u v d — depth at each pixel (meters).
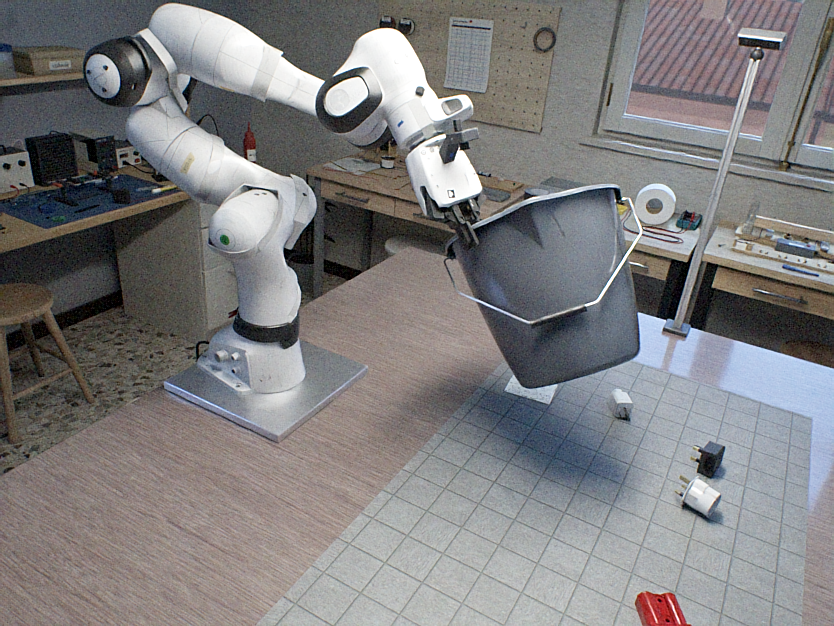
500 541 1.020
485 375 1.444
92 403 2.561
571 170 2.896
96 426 1.188
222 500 1.051
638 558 1.012
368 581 0.934
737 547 1.048
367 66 1.018
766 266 2.210
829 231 2.333
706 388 1.467
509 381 1.424
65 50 2.496
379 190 2.812
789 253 2.321
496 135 3.012
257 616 0.872
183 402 1.271
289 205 1.178
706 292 2.350
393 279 1.851
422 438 1.231
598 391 1.421
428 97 1.014
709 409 1.393
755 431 1.335
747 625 0.919
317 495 1.078
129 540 0.966
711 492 1.086
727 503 1.138
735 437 1.311
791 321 2.665
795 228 2.370
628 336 1.033
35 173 2.477
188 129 1.166
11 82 2.329
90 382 2.682
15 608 0.854
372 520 1.038
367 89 1.006
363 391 1.352
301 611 0.882
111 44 1.066
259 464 1.133
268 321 1.236
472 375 1.439
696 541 1.053
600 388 1.432
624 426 1.315
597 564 0.995
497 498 1.104
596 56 2.678
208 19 1.063
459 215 1.024
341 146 3.463
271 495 1.070
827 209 2.464
